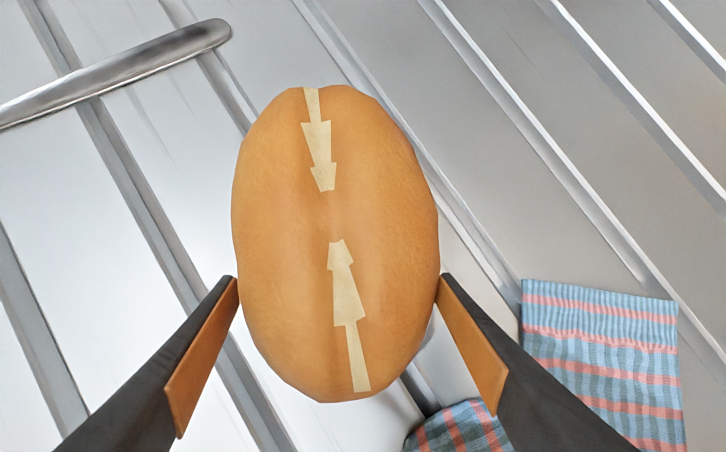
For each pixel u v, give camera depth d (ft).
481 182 0.433
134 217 0.395
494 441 0.348
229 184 0.411
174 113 0.427
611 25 0.503
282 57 0.455
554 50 0.486
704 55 0.516
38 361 0.360
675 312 0.398
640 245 0.427
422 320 0.281
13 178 0.395
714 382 0.395
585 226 0.428
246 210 0.269
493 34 0.485
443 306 0.327
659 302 0.399
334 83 0.451
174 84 0.436
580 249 0.421
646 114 0.482
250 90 0.441
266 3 0.472
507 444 0.346
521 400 0.199
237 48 0.453
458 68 0.469
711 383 0.395
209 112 0.430
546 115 0.461
